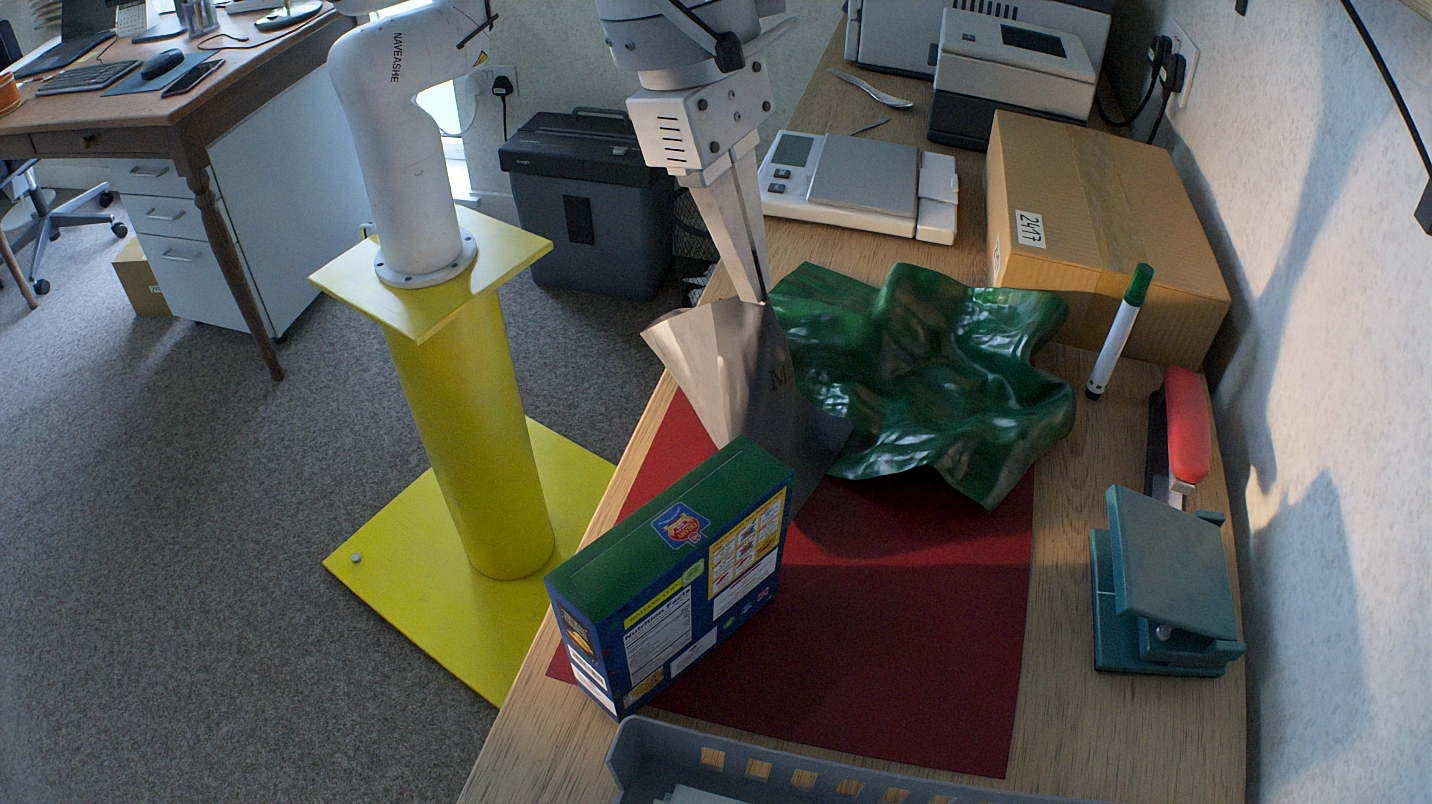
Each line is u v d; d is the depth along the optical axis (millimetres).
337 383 1696
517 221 2074
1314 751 332
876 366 626
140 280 1807
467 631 1258
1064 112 839
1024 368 581
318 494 1474
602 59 1681
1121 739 410
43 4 1840
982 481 529
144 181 1460
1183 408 532
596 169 1615
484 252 942
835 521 539
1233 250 644
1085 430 594
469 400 1020
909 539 526
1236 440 583
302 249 1756
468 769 1095
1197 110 765
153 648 1199
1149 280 524
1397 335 349
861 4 1024
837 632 478
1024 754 411
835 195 779
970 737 422
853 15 1040
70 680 1123
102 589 1279
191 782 1023
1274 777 365
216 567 1339
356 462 1533
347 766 1082
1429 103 301
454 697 1183
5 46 1774
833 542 527
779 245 769
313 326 1841
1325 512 409
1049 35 885
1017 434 539
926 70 1065
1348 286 418
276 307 1713
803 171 827
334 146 1766
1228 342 635
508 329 1815
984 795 342
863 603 492
